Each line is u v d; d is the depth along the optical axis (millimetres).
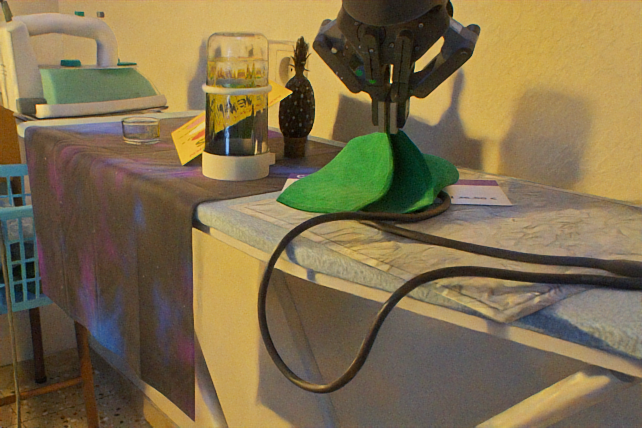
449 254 517
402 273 479
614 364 417
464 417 953
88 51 1711
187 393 739
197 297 1524
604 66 714
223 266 1400
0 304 1443
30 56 1083
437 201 648
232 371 1464
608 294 447
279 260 570
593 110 730
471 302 433
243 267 1337
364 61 558
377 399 1092
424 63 885
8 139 1765
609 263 468
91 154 846
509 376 878
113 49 1168
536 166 789
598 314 419
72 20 1122
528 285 459
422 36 529
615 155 721
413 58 547
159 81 1453
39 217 1037
